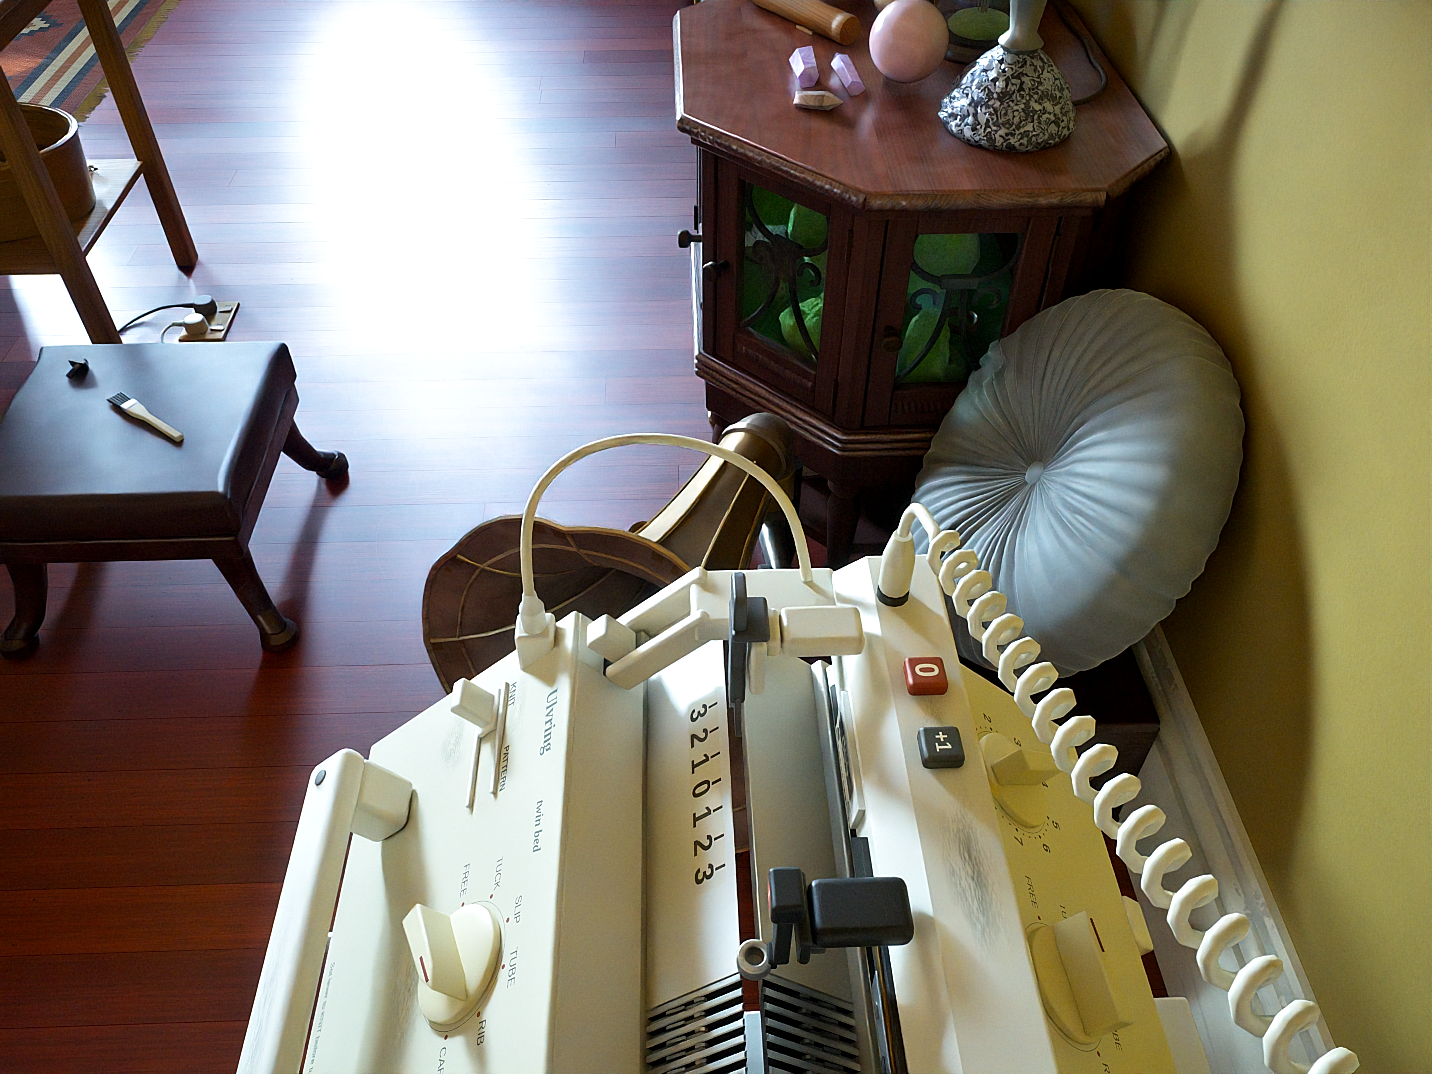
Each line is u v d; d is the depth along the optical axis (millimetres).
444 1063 379
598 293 2092
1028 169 1105
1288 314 942
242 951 1201
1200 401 977
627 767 449
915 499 1273
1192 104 1106
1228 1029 1039
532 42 2917
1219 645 1077
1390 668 817
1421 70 768
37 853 1282
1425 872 784
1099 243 1203
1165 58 1164
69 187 1814
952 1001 322
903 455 1325
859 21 1370
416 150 2493
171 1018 1151
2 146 1595
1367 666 845
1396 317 801
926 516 381
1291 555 946
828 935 331
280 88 2719
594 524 1660
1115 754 289
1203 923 1084
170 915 1229
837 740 427
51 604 1548
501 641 1032
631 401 1865
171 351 1532
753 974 355
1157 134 1158
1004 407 1182
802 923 332
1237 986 230
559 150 2494
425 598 990
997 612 347
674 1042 379
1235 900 1030
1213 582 1086
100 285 2110
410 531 1649
